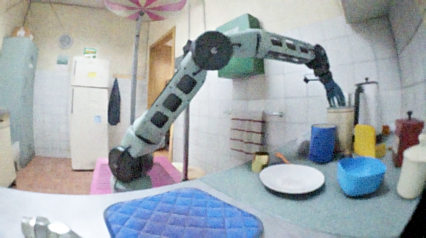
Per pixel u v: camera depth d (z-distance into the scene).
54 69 2.344
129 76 3.014
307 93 0.753
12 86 1.516
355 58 0.486
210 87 1.536
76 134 1.941
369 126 0.202
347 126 0.282
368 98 0.293
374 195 0.073
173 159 2.045
